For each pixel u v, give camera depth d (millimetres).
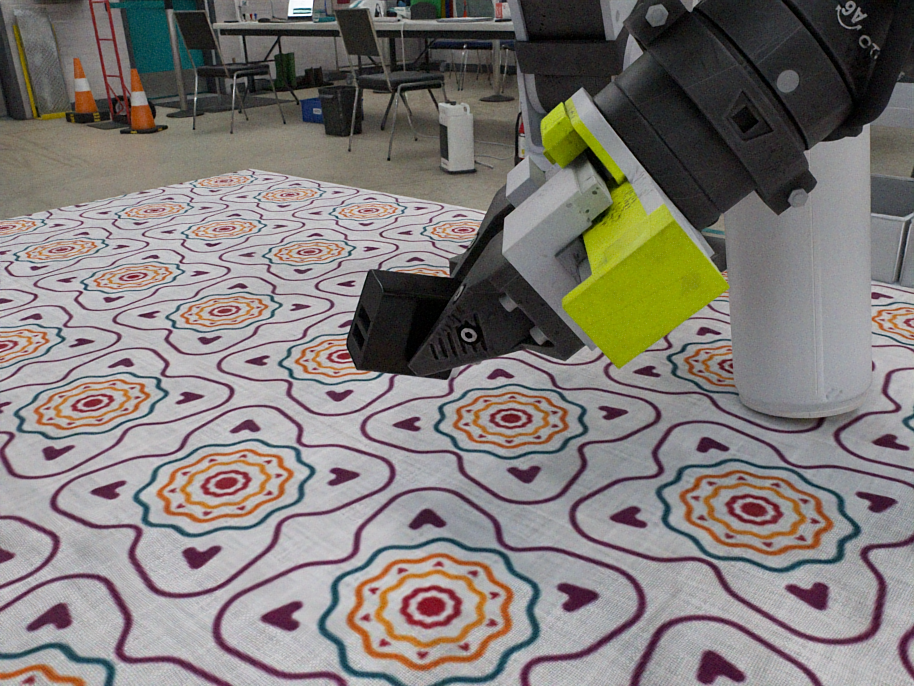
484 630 248
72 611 262
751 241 337
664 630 246
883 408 367
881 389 384
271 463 341
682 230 183
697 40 232
